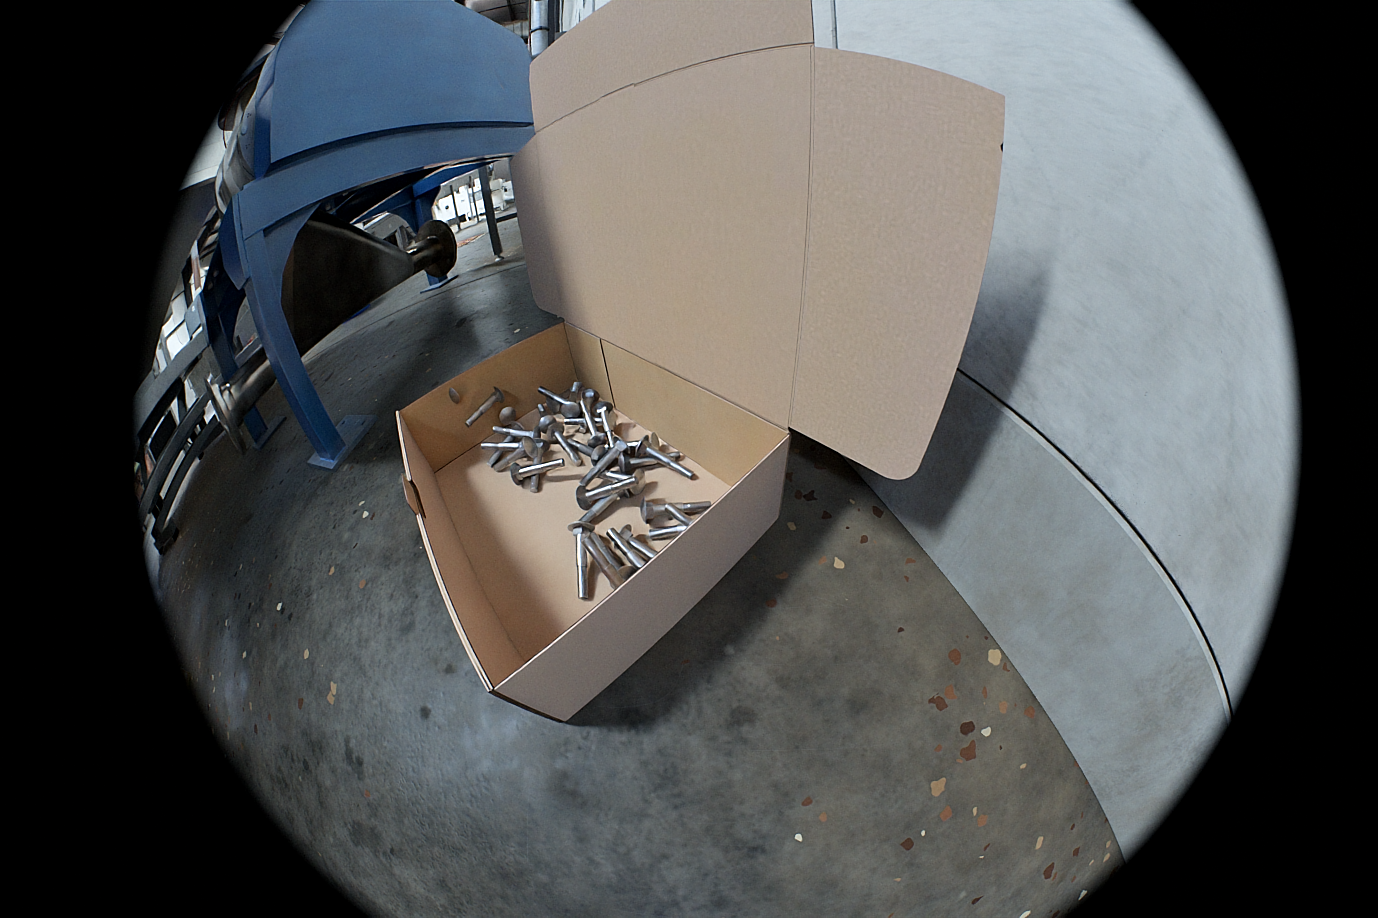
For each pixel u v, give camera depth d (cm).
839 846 11.7
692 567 22.9
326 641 17.8
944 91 8.9
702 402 31.7
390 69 23.2
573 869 10.1
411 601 24.2
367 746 12.0
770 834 13.0
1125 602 9.8
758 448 29.4
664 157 21.0
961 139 9.8
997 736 14.8
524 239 41.8
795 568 28.5
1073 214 9.8
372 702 15.4
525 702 14.7
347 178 28.8
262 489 31.7
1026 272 14.1
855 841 11.7
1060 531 15.1
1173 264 5.1
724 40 13.2
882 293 16.6
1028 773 11.2
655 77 17.4
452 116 46.4
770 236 19.4
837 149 14.0
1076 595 13.6
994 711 16.4
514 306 82.1
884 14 12.3
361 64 16.0
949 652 21.1
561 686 16.8
